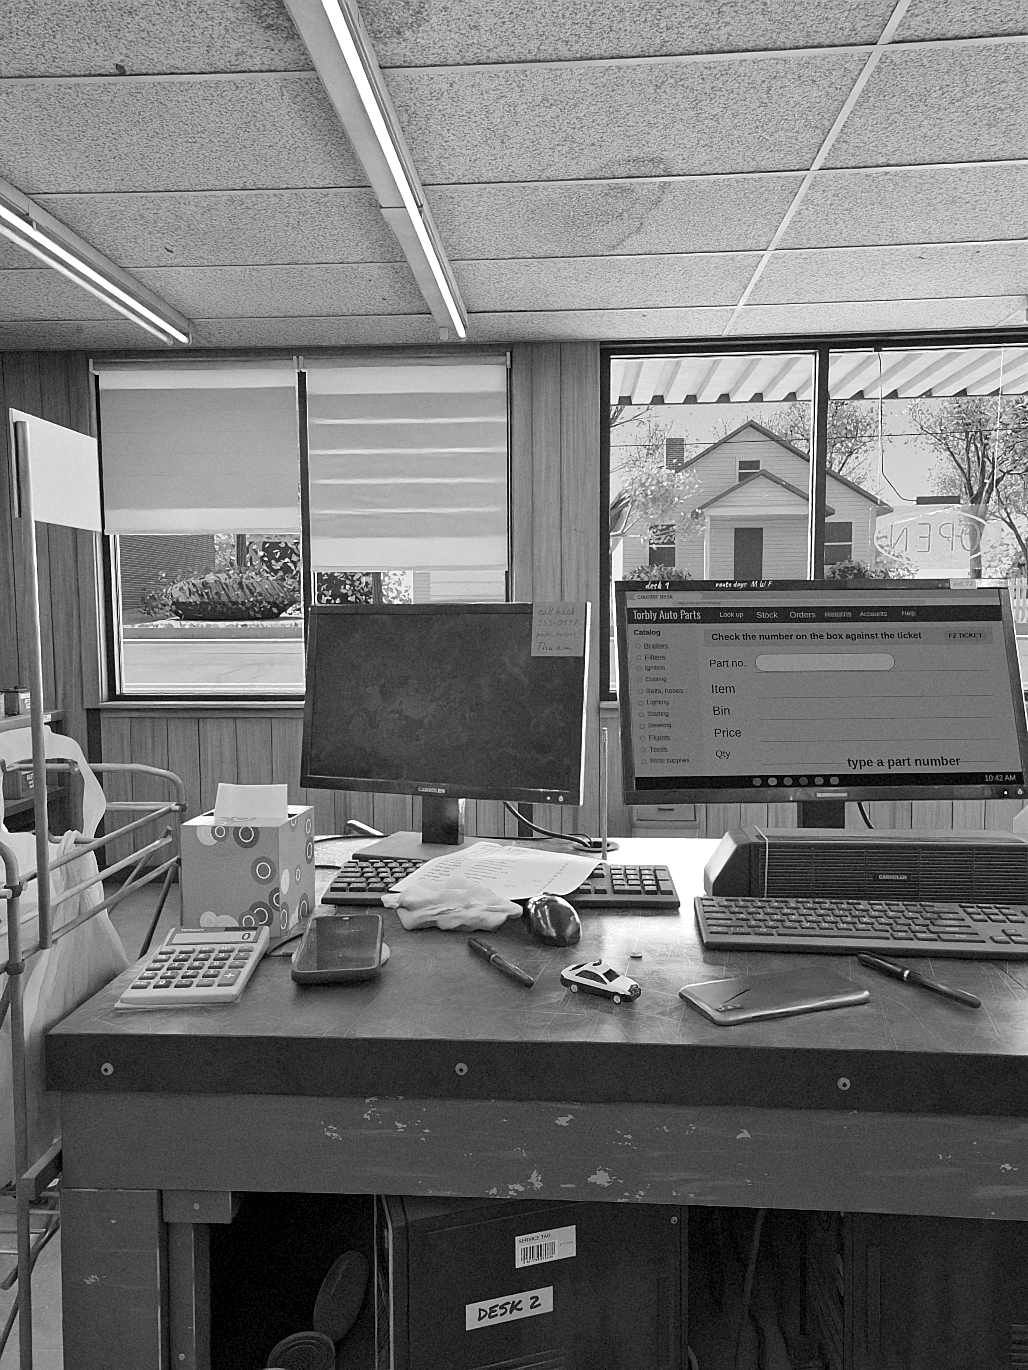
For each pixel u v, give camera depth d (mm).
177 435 4710
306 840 1135
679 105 2454
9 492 4746
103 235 3282
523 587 4610
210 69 2291
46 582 4768
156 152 2685
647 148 2674
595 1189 811
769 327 4343
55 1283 1977
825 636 1360
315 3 1957
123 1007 873
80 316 4157
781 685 1341
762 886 1146
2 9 2079
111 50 2220
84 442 923
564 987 911
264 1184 829
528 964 971
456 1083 805
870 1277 953
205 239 3302
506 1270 908
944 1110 781
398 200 2862
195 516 4733
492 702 1367
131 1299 844
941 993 884
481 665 1377
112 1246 842
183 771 4800
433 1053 804
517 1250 909
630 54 2233
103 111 2477
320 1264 1266
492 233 3248
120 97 2413
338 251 3406
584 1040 799
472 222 3159
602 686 4691
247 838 1053
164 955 951
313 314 4119
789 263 3558
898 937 1006
